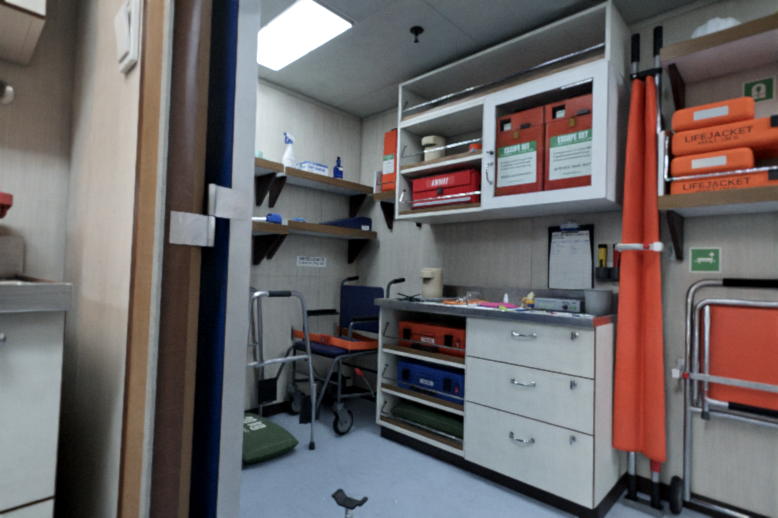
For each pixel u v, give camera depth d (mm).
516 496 1823
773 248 1629
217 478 693
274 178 2542
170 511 619
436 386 2231
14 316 565
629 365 1735
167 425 615
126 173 716
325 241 3060
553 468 1698
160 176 599
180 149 628
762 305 1594
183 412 631
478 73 2376
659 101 1781
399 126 2561
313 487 1844
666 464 1835
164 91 603
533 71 2326
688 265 1811
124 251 703
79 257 946
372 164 3220
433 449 2187
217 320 725
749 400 1592
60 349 600
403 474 1988
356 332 3260
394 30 2114
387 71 2542
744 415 1666
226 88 743
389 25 2073
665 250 1738
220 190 685
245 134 720
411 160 2635
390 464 2088
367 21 2046
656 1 1844
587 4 1875
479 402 1944
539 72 2301
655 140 1705
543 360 1745
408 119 2531
